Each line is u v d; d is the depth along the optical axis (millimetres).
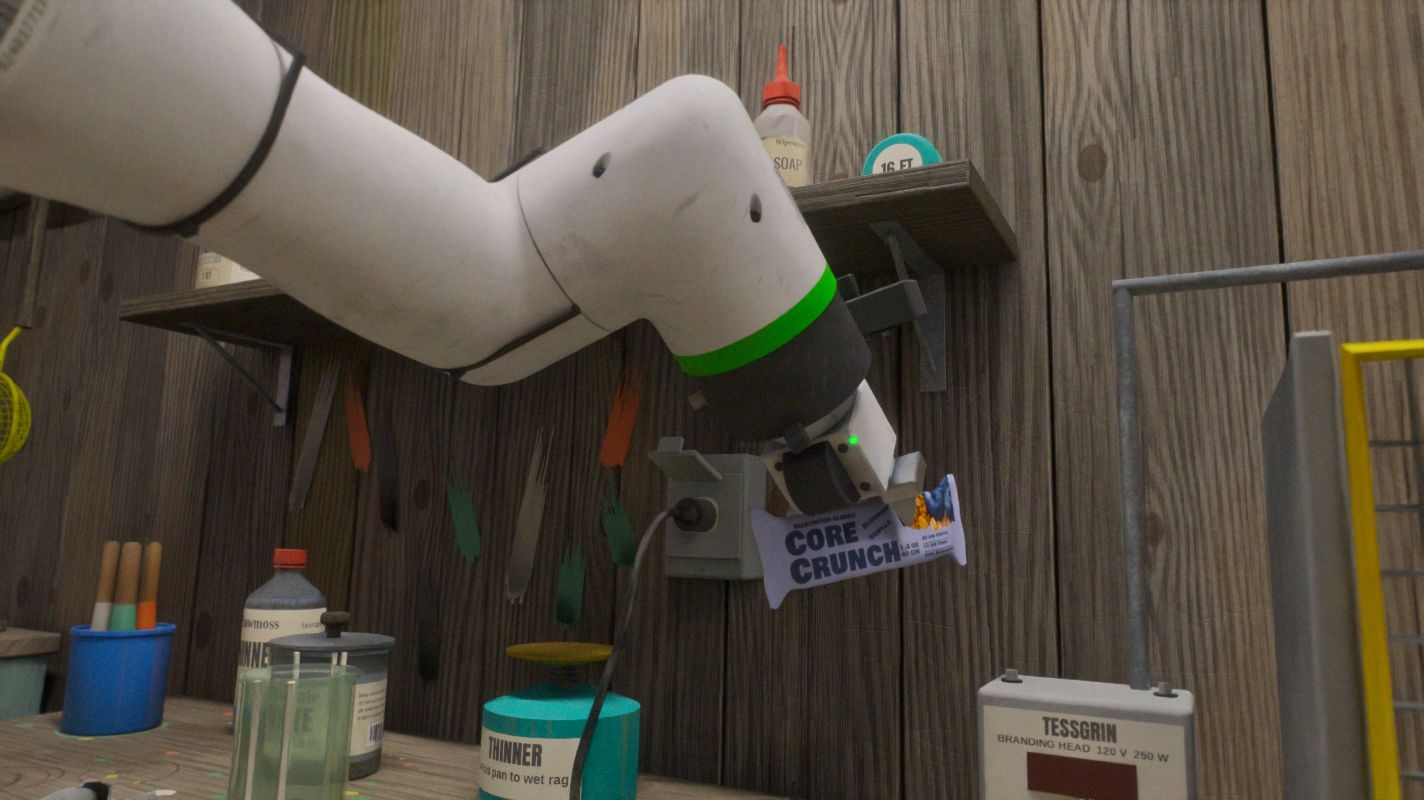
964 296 872
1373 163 731
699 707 938
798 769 879
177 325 1215
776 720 896
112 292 1575
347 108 390
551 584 1048
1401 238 715
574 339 506
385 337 455
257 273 403
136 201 330
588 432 1055
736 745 912
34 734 1023
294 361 1320
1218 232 776
